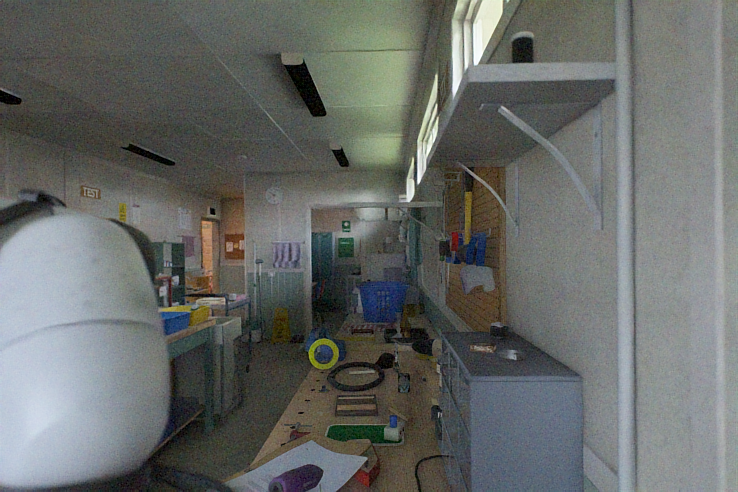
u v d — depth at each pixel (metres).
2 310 0.315
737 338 0.417
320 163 7.005
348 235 11.283
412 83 3.660
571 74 0.585
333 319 9.696
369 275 6.408
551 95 0.644
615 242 0.589
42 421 0.284
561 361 0.841
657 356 0.541
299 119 4.638
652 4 0.545
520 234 1.091
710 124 0.441
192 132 5.091
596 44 0.690
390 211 7.606
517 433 0.737
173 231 8.850
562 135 0.826
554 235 0.870
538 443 0.736
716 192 0.434
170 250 8.698
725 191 0.431
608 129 0.655
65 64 3.228
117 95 3.877
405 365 2.059
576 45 0.762
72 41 2.877
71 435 0.288
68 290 0.319
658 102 0.535
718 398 0.434
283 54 3.062
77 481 0.300
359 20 2.646
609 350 0.658
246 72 3.403
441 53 2.579
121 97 3.928
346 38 2.870
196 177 8.228
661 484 0.536
